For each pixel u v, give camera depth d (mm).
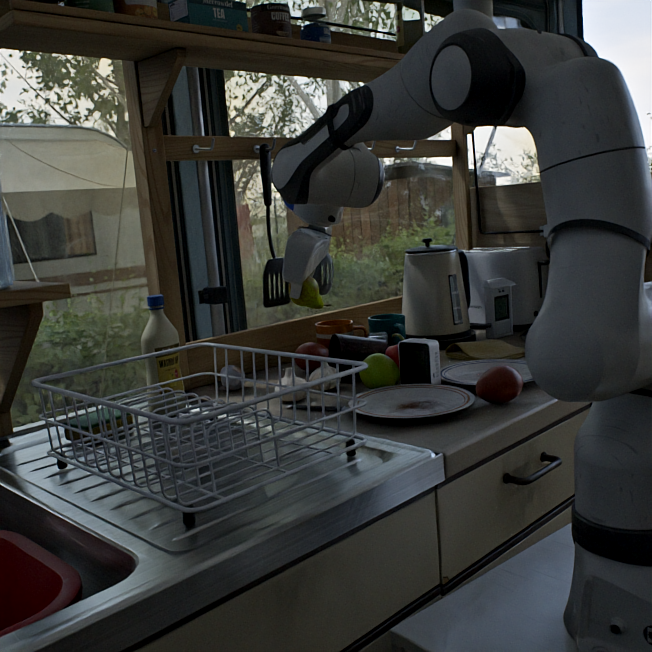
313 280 1361
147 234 1326
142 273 6975
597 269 730
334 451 1006
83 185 4912
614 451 770
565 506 1234
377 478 873
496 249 1825
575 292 730
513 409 1122
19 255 6121
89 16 1055
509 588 939
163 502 808
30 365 3615
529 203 1907
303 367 1473
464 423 1072
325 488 876
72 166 5615
